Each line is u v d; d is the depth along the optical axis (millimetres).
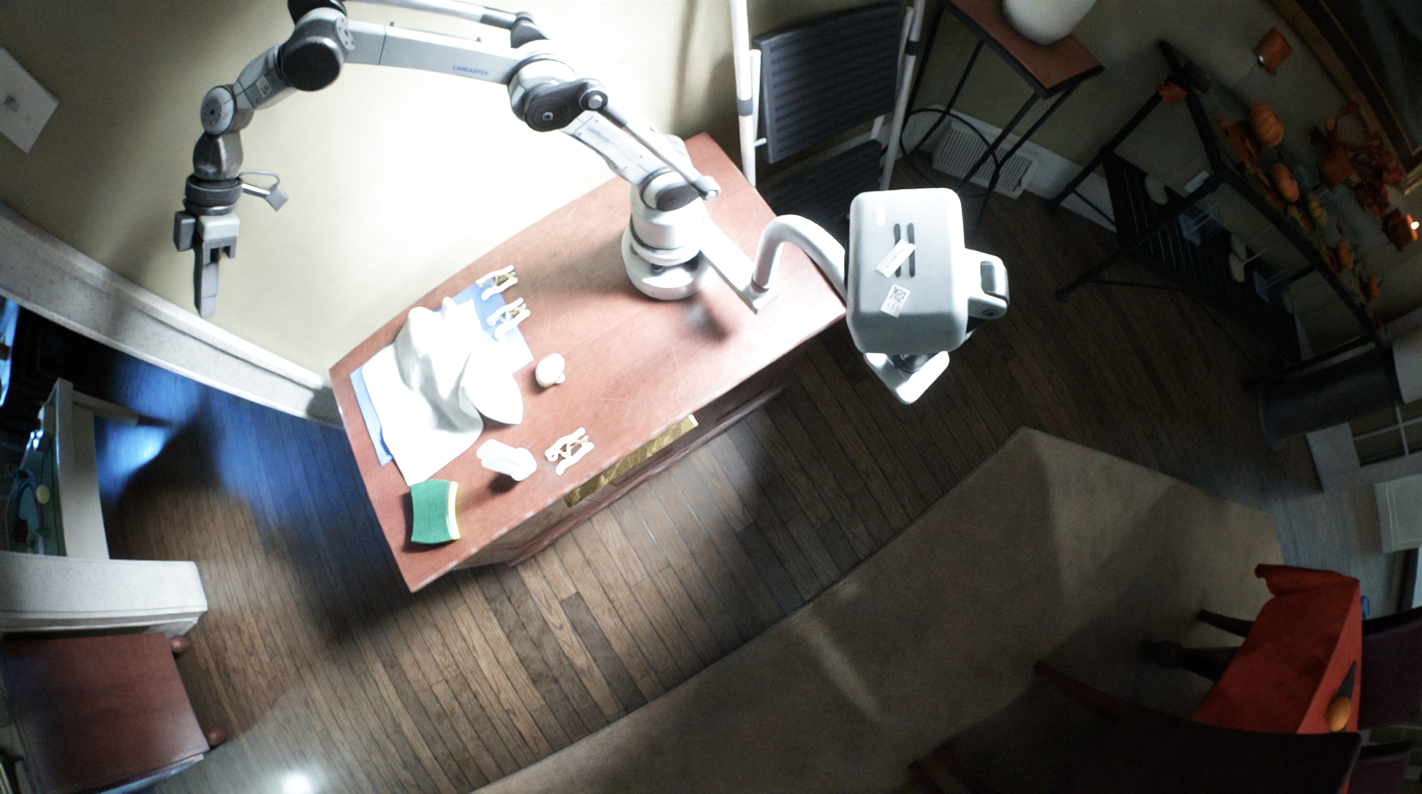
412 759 1027
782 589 1139
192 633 1057
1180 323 1303
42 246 176
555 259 743
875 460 1202
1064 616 1104
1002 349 1266
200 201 243
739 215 760
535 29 339
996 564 1139
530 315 724
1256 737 354
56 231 194
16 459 797
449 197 655
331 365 774
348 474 1187
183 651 1038
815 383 1242
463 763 1032
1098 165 1109
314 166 451
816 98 766
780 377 1038
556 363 672
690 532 1166
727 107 838
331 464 1192
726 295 730
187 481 1169
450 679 1081
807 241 426
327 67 241
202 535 1132
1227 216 1013
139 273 340
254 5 240
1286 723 361
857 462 1201
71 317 263
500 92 549
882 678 1085
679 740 1056
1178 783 441
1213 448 1204
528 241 751
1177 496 1166
